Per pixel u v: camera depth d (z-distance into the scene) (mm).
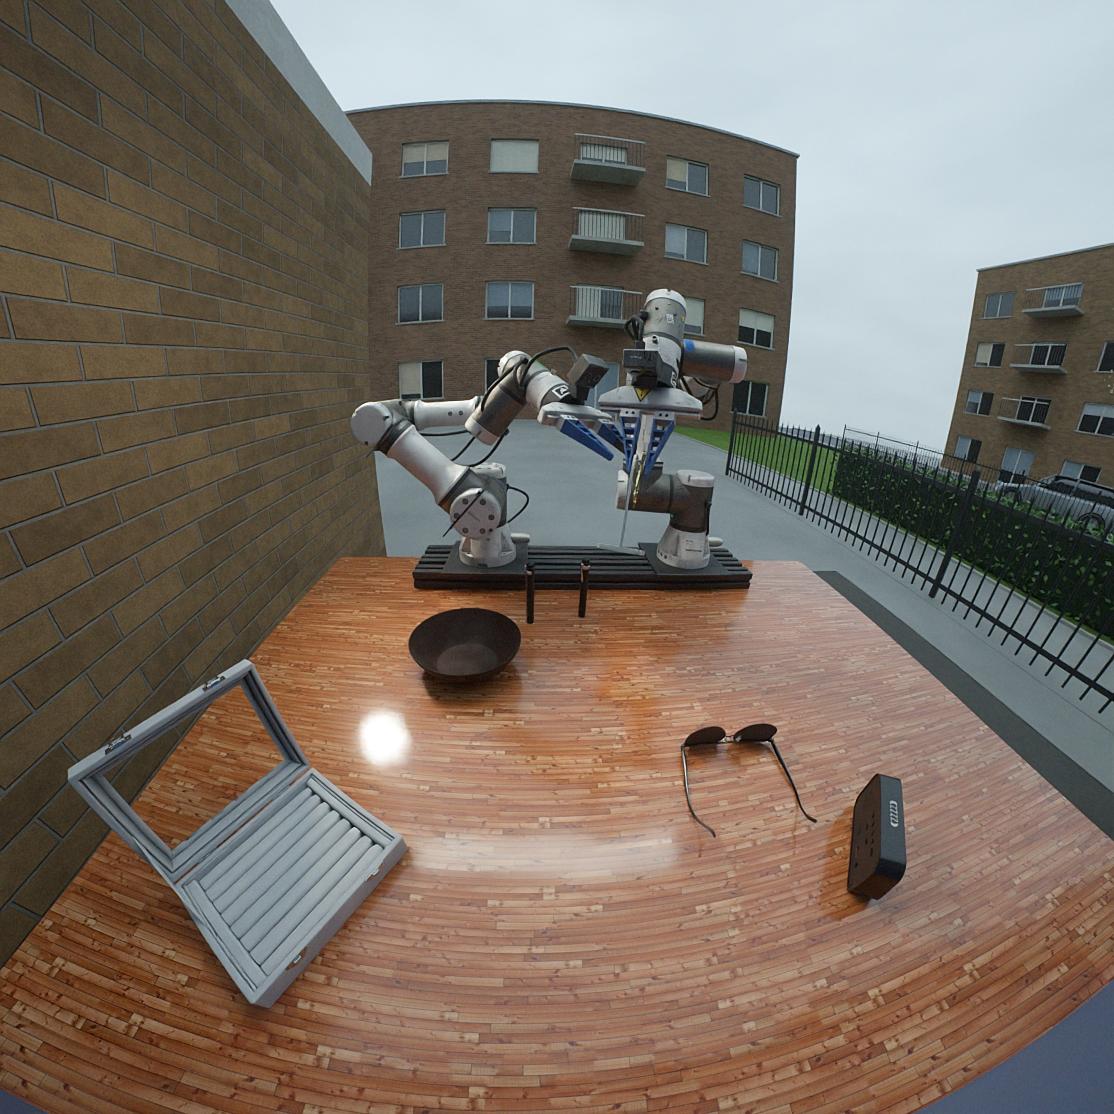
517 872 317
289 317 1091
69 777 163
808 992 188
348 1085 136
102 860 221
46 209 278
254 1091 119
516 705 538
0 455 301
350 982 201
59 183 281
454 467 671
